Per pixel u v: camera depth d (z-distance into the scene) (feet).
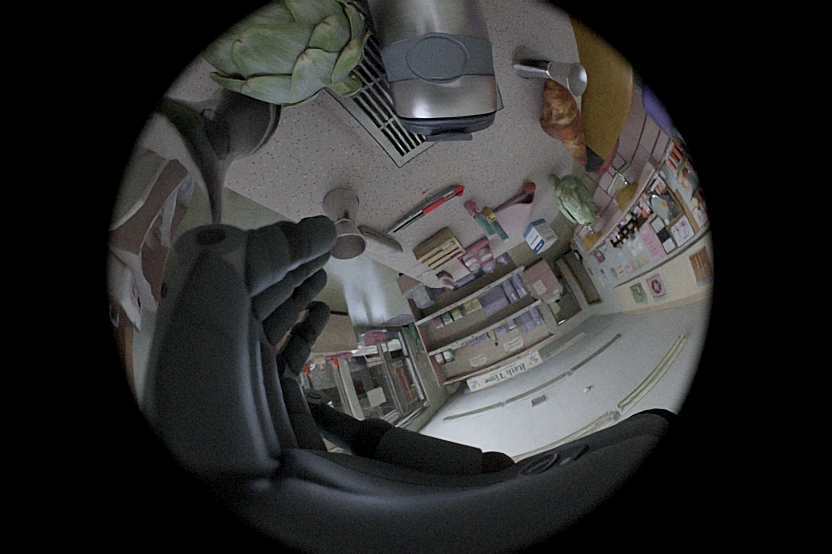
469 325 5.856
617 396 2.262
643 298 4.373
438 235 1.077
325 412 0.181
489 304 5.386
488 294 5.486
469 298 5.223
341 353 6.992
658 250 2.829
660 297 2.792
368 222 0.837
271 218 2.836
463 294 6.260
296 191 0.551
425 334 6.197
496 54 0.252
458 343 5.192
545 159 0.756
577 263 15.351
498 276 5.785
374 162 0.580
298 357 0.202
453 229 1.127
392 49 0.168
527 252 10.223
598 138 0.503
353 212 0.628
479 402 10.377
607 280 8.818
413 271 1.452
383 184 0.680
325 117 0.374
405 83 0.239
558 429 3.295
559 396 5.365
